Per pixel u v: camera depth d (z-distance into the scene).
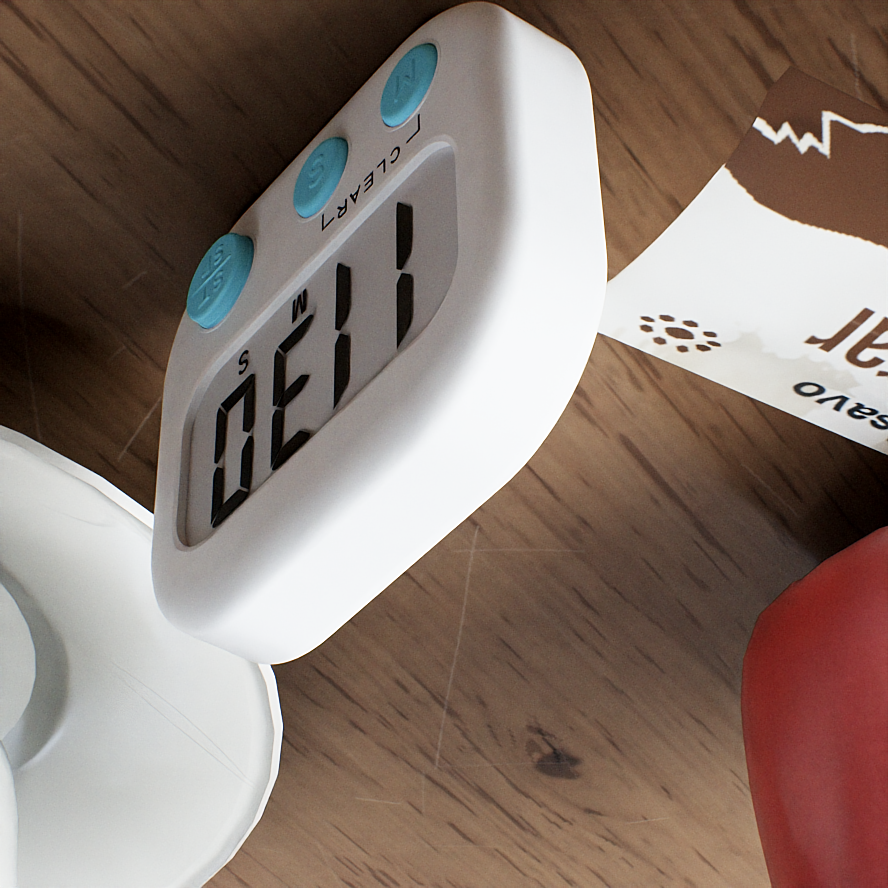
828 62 0.275
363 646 0.353
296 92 0.278
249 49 0.273
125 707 0.345
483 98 0.246
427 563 0.339
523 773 0.377
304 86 0.277
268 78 0.276
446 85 0.254
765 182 0.282
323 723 0.367
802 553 0.339
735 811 0.385
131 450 0.322
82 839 0.367
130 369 0.310
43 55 0.273
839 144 0.279
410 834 0.389
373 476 0.236
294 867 0.396
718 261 0.290
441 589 0.344
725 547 0.338
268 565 0.246
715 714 0.366
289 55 0.274
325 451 0.243
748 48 0.274
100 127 0.281
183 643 0.328
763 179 0.282
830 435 0.321
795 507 0.332
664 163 0.286
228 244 0.281
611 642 0.353
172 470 0.273
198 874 0.365
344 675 0.358
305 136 0.282
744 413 0.318
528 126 0.242
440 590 0.344
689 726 0.368
